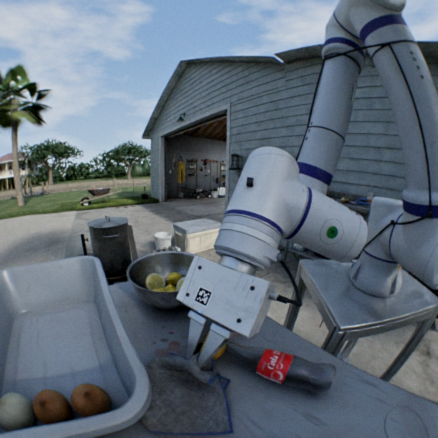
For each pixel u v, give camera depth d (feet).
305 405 0.615
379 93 4.233
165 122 19.170
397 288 1.209
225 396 0.720
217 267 0.867
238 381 0.849
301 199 0.865
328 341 1.182
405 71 0.521
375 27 0.503
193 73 13.770
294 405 0.633
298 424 0.506
